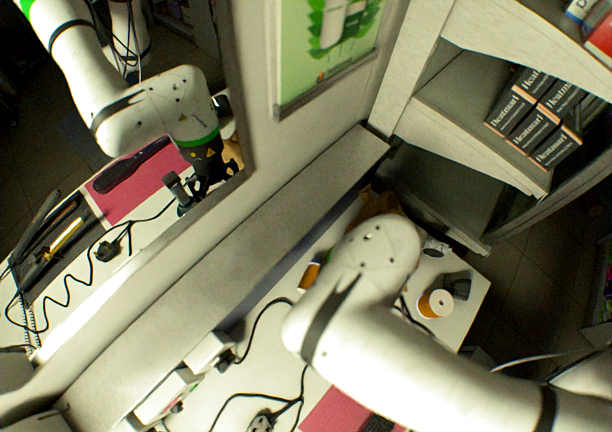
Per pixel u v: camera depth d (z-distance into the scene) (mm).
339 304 272
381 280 295
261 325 617
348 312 266
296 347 274
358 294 281
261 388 553
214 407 521
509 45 391
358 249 319
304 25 286
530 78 454
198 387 536
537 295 1679
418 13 447
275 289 661
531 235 1913
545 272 1773
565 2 516
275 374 571
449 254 759
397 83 591
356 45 406
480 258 1768
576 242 1944
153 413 376
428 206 829
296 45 300
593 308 1555
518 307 1625
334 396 560
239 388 547
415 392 208
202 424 500
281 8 243
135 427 359
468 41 437
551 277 1758
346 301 275
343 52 391
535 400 173
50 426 267
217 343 444
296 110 384
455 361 223
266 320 624
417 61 521
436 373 212
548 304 1653
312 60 346
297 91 369
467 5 391
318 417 535
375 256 308
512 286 1693
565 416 147
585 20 368
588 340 1508
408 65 541
